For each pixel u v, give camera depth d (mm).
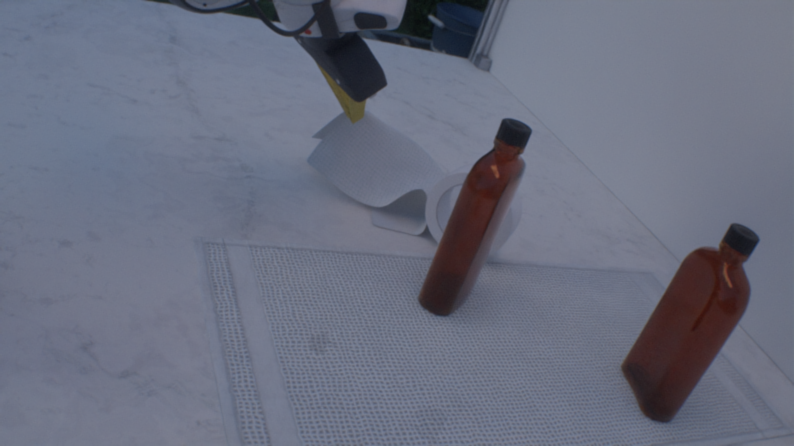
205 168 902
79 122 904
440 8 2643
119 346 604
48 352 570
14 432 494
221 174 901
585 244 1042
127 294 662
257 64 1258
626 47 1237
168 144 925
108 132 905
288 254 794
